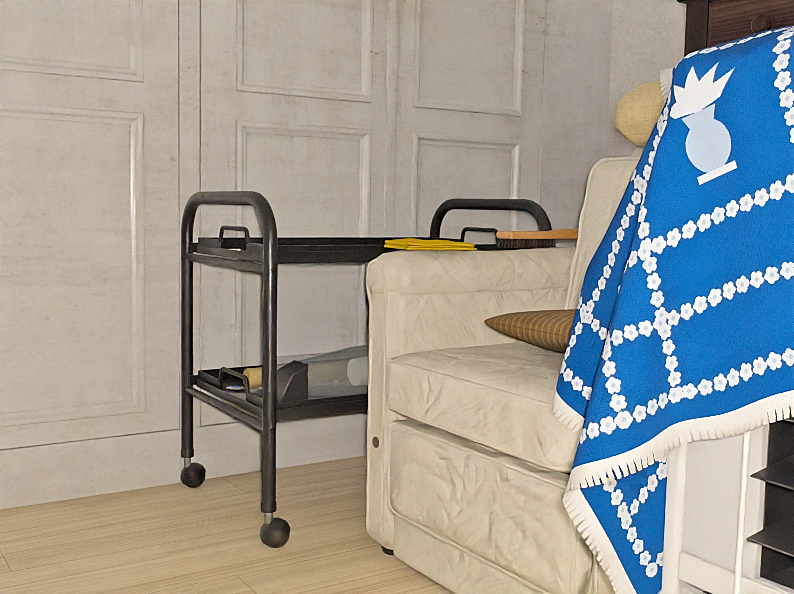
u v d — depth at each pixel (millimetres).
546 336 1387
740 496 851
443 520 1378
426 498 1415
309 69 2057
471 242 2345
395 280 1515
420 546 1468
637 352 868
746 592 877
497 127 2356
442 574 1419
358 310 2176
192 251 1895
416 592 1444
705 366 880
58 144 1784
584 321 1085
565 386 1087
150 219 1894
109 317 1867
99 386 1869
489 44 2319
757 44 834
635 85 2477
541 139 2440
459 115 2289
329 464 2150
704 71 866
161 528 1705
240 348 2013
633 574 953
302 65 2047
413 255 1542
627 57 2498
